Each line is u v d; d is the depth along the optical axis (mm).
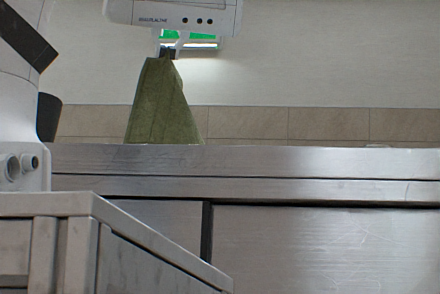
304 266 1283
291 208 1303
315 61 5543
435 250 1272
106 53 5676
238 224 1305
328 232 1291
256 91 5535
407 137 5382
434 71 5463
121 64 5652
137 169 1309
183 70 5606
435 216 1282
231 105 5521
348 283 1273
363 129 5417
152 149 1313
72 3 5772
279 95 5517
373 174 1277
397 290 1264
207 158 1303
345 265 1279
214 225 1308
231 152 1302
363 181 1276
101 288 693
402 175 1273
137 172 1308
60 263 682
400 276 1268
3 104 892
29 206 690
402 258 1273
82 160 1319
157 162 1308
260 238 1298
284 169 1290
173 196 1296
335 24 5584
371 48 5530
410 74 5473
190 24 1543
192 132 1529
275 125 5470
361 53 5529
